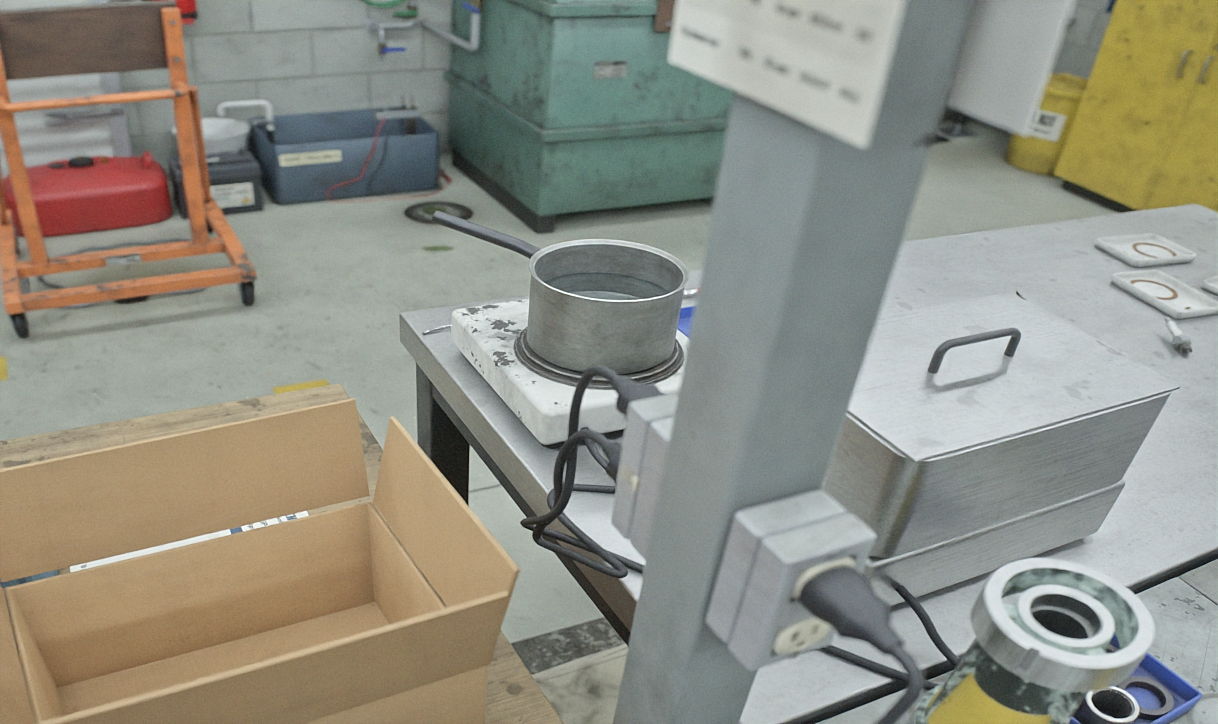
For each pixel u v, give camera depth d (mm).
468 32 3537
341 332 2774
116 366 2537
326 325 2802
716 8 401
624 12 3029
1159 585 848
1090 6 4446
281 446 756
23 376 2463
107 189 3167
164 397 2432
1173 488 979
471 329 1048
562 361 964
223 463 739
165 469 718
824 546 489
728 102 3430
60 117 3284
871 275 445
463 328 1059
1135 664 554
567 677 1578
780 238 419
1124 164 4004
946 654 745
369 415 2432
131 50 2483
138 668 798
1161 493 970
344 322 2825
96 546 716
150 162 3294
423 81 3908
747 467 493
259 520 774
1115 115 3980
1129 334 1279
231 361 2600
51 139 3338
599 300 907
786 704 710
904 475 686
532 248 1000
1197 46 3589
